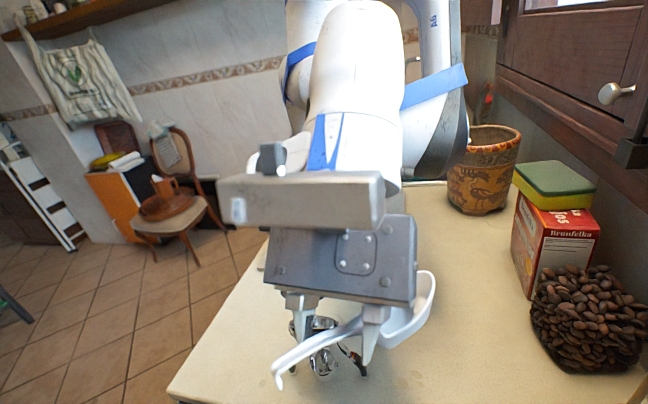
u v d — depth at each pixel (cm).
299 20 44.0
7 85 201.6
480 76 112.3
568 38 43.3
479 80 114.2
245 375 41.0
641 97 28.0
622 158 29.4
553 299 33.0
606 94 30.6
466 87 143.5
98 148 235.0
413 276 19.1
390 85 22.6
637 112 28.5
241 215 15.4
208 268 209.7
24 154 262.9
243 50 174.6
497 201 60.2
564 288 33.6
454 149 29.2
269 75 178.3
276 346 44.1
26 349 173.1
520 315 41.3
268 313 50.0
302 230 21.5
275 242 22.1
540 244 37.8
